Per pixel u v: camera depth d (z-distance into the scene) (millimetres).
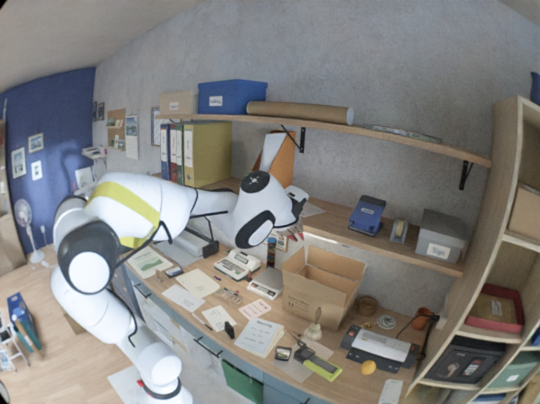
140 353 425
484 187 777
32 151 2118
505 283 744
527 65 444
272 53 1180
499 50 536
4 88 1079
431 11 675
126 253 1484
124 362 1429
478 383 579
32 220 2311
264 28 1156
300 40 1077
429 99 845
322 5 949
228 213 610
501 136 564
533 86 369
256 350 930
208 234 1826
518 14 298
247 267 1436
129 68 2026
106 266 295
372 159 1064
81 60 2017
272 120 986
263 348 943
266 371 848
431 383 715
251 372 944
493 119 668
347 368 838
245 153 1445
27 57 884
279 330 1050
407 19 762
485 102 689
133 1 1011
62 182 2760
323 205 1180
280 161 1165
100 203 328
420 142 704
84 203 357
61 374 944
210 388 690
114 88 2308
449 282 963
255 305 1201
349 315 1145
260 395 1184
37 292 1694
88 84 2686
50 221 2642
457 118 795
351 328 973
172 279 1319
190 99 1245
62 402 647
